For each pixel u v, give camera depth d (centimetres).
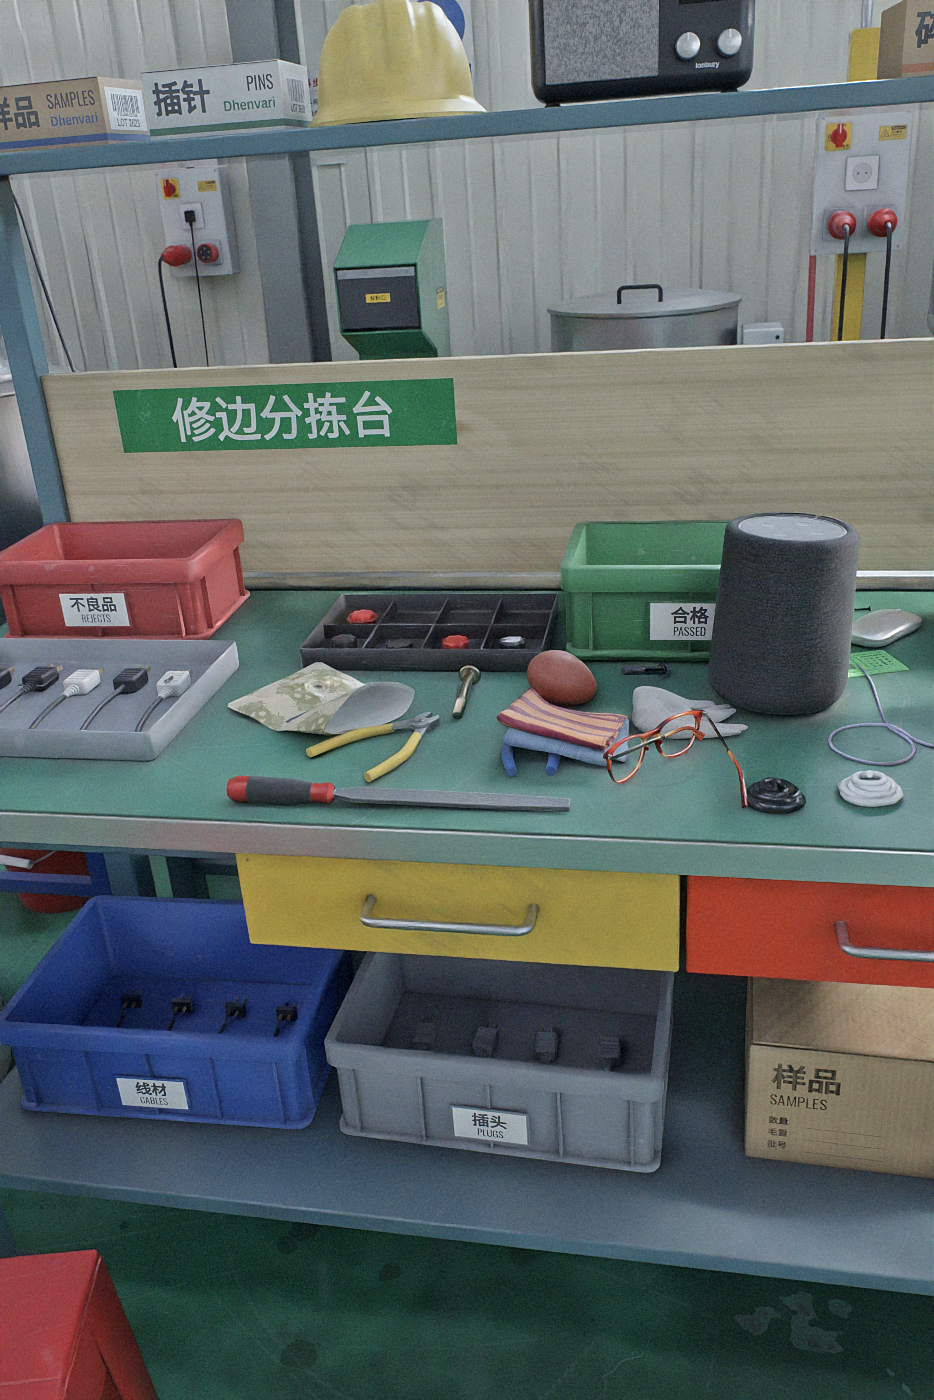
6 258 158.9
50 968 159.2
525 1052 156.2
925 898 101.2
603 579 132.3
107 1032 144.3
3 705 133.3
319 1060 153.3
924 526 151.3
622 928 108.5
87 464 170.5
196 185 408.1
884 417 146.7
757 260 393.0
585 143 388.6
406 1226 133.8
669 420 151.9
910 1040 129.8
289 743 122.8
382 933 114.2
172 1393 139.2
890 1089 129.8
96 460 170.0
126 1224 162.8
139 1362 111.5
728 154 381.8
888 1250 125.6
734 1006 163.5
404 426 159.0
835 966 105.8
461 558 165.4
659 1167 138.0
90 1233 161.8
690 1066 153.2
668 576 130.7
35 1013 155.4
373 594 156.8
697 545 147.5
